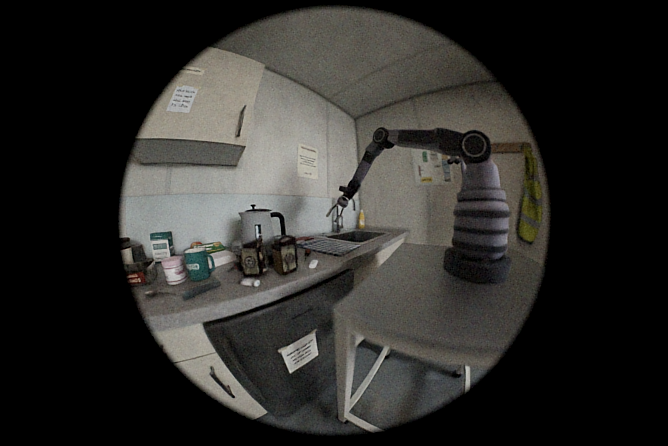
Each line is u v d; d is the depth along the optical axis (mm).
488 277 187
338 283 518
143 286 155
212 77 293
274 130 859
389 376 550
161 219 394
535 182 347
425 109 991
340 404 246
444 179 1000
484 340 80
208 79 284
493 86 439
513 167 541
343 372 220
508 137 513
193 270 278
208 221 599
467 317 131
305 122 1051
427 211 1141
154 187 353
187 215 507
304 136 1058
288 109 914
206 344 193
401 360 661
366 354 774
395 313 186
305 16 296
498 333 76
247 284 318
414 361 622
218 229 643
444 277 271
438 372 465
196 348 169
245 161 741
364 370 631
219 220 647
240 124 425
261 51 508
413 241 1252
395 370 588
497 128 565
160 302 144
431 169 1072
